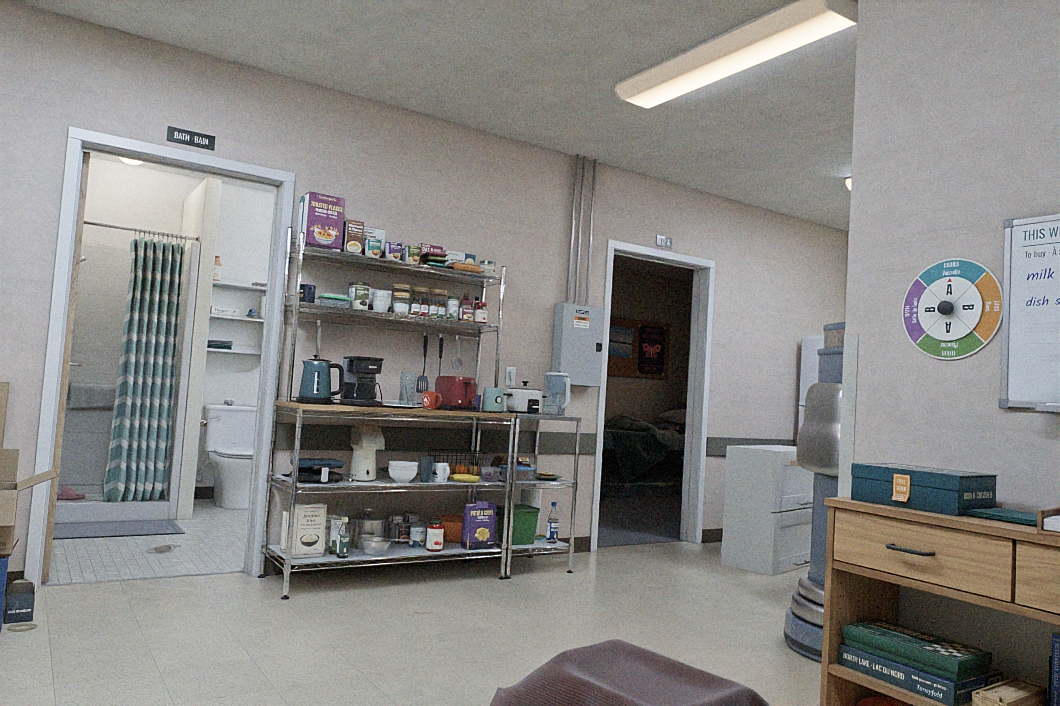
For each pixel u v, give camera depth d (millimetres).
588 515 5131
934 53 2154
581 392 5113
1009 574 1590
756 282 6075
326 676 2667
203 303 5436
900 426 2145
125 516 5153
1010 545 1593
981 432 1963
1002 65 1997
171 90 3764
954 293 2039
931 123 2144
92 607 3268
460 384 4128
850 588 1972
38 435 3433
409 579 4082
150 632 3001
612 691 2085
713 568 4841
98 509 5067
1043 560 1541
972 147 2044
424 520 4475
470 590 3936
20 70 3426
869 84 2317
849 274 2319
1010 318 1916
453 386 4123
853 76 3638
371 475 3932
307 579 3950
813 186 5451
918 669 1764
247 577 3915
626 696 2056
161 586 3652
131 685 2487
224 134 3897
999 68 2003
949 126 2101
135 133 3675
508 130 4688
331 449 4163
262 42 3674
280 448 4014
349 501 4229
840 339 3326
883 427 2186
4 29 3396
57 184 3497
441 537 4064
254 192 6545
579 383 4976
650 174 5410
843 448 2284
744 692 2093
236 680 2582
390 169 4389
